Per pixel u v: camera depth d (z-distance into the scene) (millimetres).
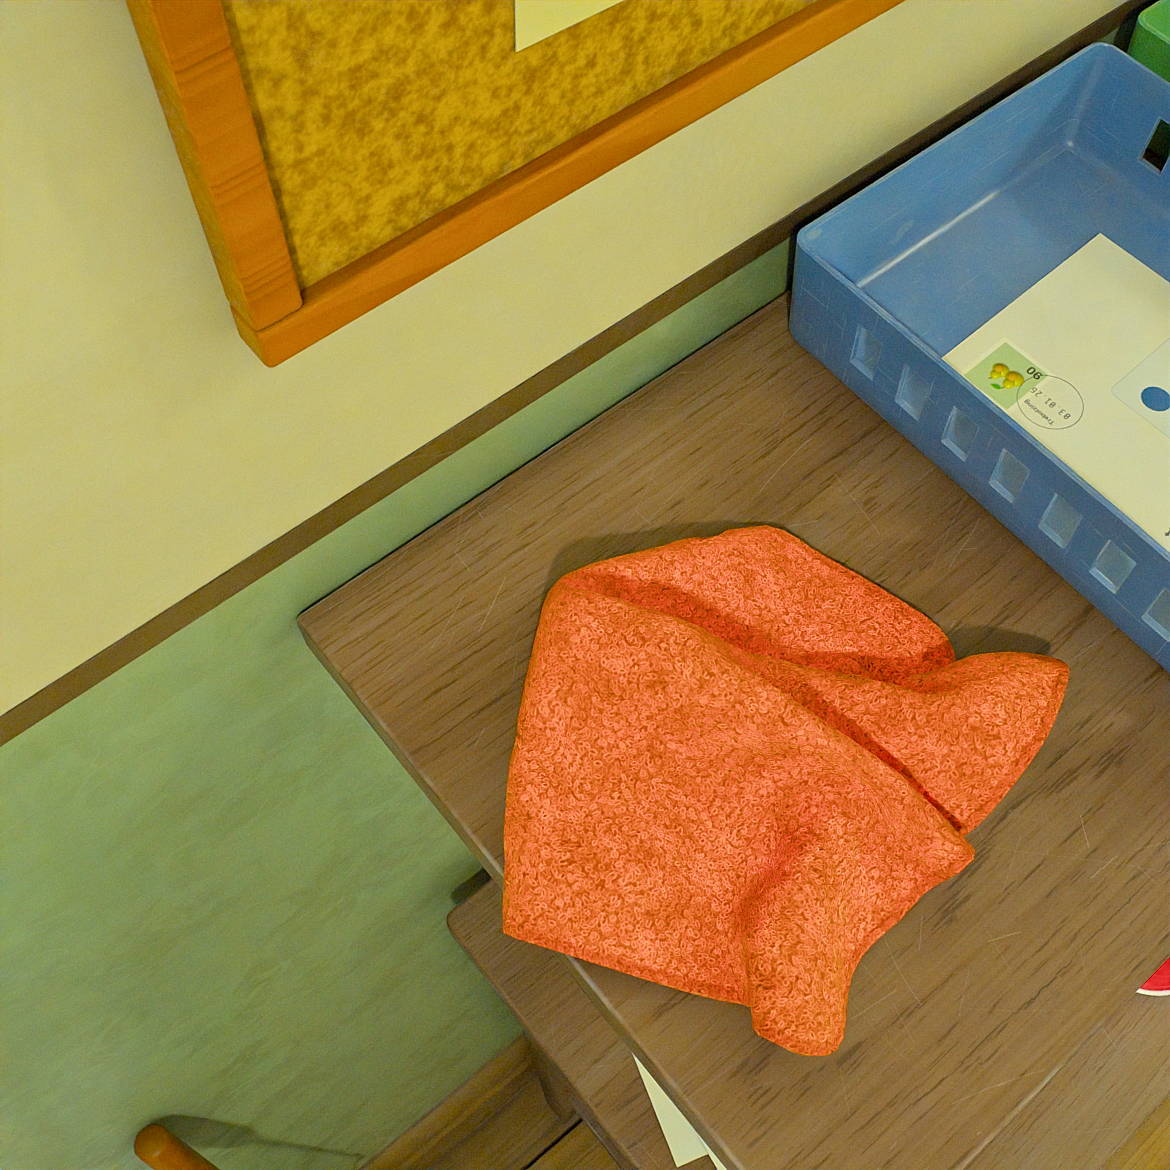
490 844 426
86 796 463
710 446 506
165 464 368
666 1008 402
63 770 442
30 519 347
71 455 341
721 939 407
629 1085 757
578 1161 1469
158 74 268
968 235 557
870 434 510
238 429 379
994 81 544
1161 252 555
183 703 463
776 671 441
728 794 415
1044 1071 394
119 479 360
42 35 254
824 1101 389
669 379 521
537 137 358
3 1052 566
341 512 444
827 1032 379
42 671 397
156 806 502
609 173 411
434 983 979
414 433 441
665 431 509
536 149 362
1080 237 558
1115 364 523
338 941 761
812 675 438
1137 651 465
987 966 410
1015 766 415
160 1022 664
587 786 412
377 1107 1158
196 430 367
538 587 474
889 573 479
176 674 447
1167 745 447
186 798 514
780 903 392
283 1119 968
